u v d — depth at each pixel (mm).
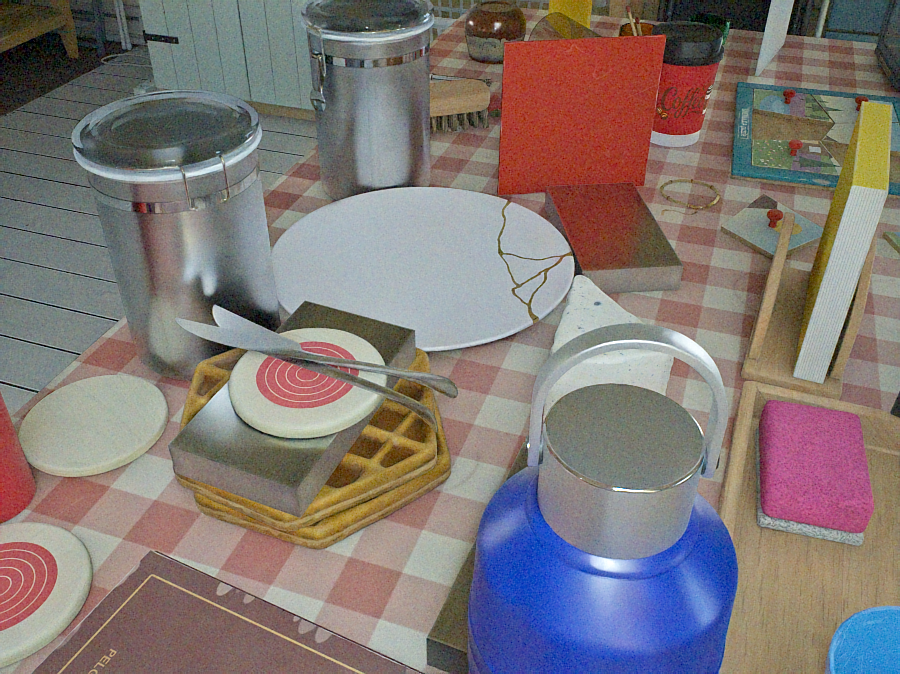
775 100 1100
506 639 243
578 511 223
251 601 480
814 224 852
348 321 619
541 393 219
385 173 862
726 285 775
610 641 225
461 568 494
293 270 760
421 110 851
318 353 576
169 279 606
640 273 755
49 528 538
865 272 634
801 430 562
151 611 475
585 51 833
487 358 691
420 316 719
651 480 215
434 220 844
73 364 685
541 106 860
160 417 620
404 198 864
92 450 593
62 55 3501
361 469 545
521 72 837
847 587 507
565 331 606
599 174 914
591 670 229
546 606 231
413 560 530
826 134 1030
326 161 877
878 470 583
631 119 882
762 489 542
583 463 220
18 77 3300
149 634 463
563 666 232
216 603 479
